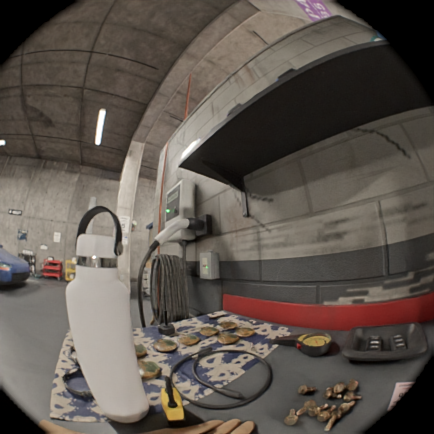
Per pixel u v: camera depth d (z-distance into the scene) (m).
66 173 5.000
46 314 1.356
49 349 0.680
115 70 1.979
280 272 0.448
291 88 0.211
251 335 0.350
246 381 0.170
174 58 2.024
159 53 1.827
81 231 0.141
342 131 0.286
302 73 0.165
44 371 0.364
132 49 1.548
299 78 0.180
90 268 0.116
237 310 0.542
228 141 0.414
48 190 4.390
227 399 0.130
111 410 0.063
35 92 1.248
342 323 0.245
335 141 0.317
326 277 0.327
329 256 0.331
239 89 0.687
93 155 5.052
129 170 4.000
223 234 0.687
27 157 3.491
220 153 0.473
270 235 0.498
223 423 0.078
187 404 0.120
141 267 0.544
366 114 0.186
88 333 0.091
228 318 0.498
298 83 0.193
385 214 0.207
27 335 0.634
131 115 3.593
